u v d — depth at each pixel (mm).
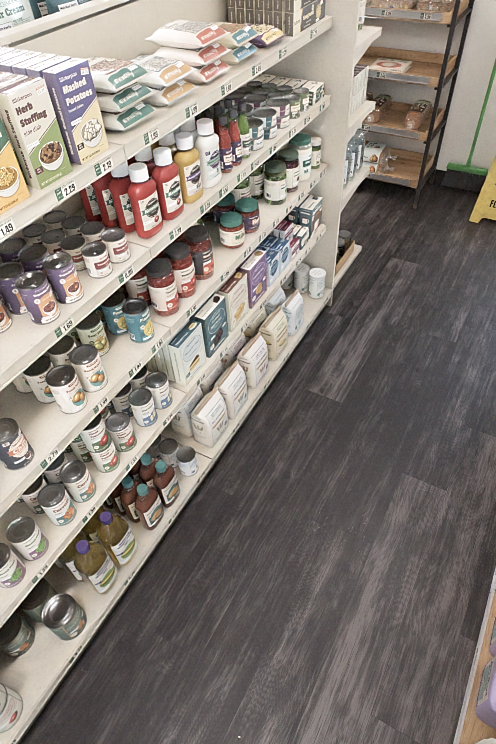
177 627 1731
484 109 3234
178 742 1513
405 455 2162
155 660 1665
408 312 2784
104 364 1470
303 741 1503
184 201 1508
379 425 2274
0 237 973
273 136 1808
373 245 3234
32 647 1586
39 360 1336
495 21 2970
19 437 1191
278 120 1843
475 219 3356
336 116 2128
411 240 3255
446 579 1805
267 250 2176
